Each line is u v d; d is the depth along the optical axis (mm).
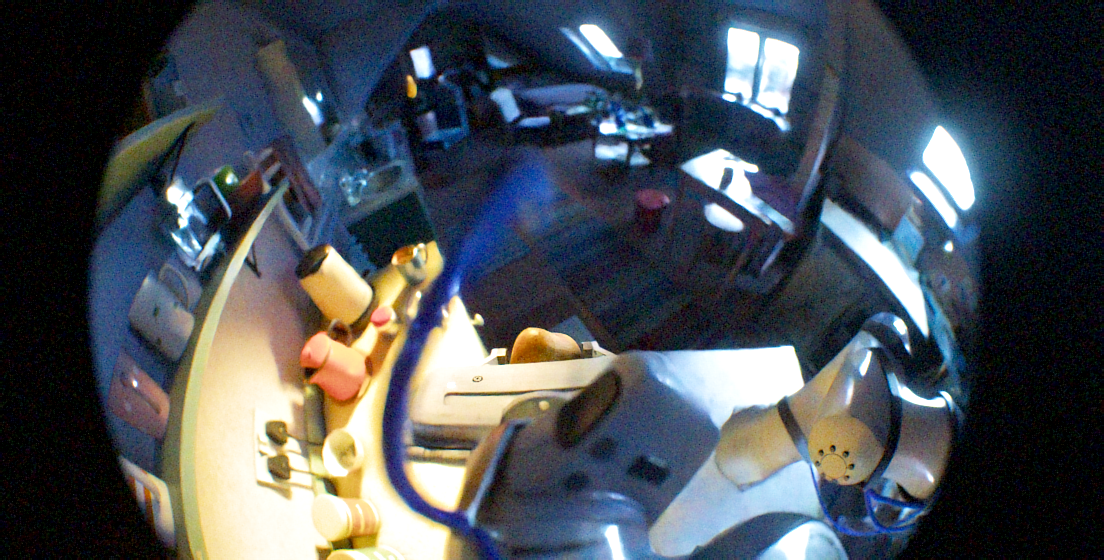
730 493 331
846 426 100
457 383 190
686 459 83
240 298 360
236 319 331
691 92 2310
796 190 1068
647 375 78
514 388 180
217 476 130
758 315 1336
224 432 194
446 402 172
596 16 1869
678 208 1483
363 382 543
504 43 3704
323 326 677
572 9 1916
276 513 204
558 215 2326
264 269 482
